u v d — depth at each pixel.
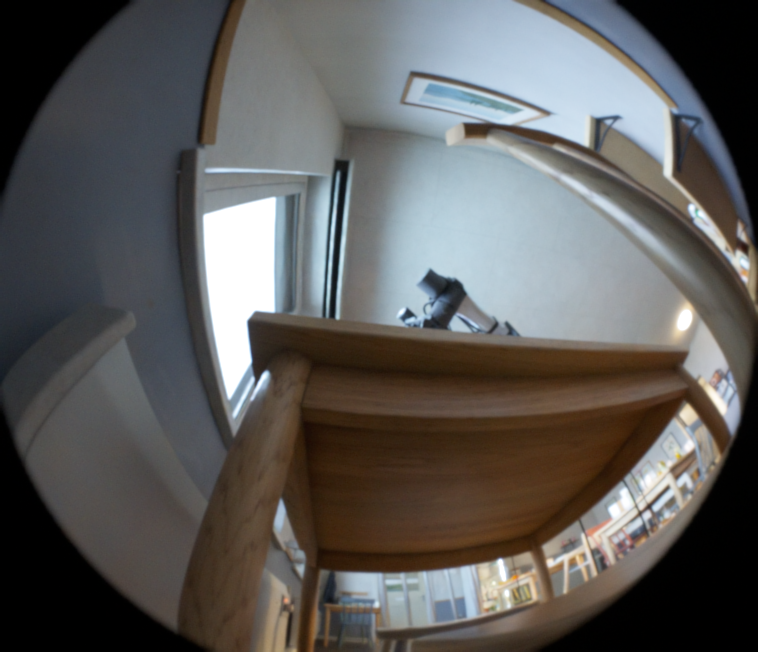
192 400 0.387
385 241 2.221
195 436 0.386
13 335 0.068
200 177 0.306
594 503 0.415
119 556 0.071
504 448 0.353
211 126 0.318
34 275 0.096
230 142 0.405
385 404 0.240
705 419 0.183
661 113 0.301
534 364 0.288
